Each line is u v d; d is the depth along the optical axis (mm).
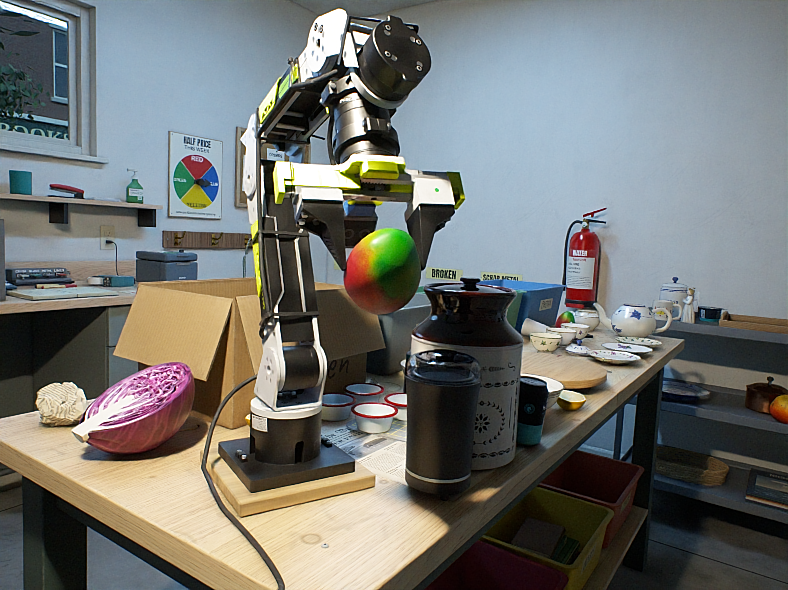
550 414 1104
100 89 2687
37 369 2519
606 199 2989
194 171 3126
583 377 1252
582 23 3012
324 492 711
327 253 4101
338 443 901
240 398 946
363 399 1078
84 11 2651
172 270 2566
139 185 2787
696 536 2376
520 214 3260
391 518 672
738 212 2659
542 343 1655
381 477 783
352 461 751
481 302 807
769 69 2564
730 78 2650
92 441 777
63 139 2665
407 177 554
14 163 2424
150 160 2925
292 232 765
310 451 747
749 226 2637
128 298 2205
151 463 795
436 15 3500
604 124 2975
